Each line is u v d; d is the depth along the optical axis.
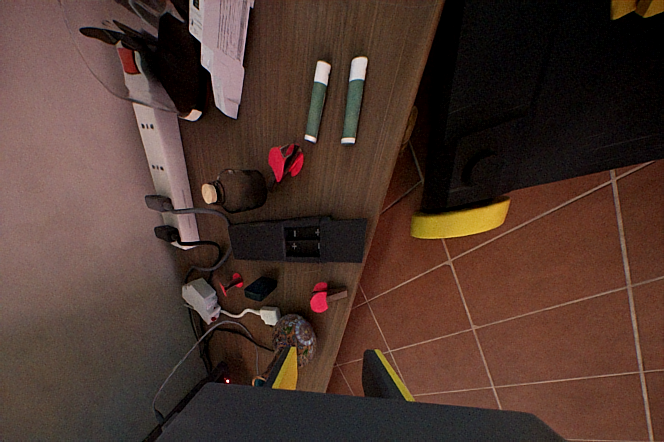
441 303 0.676
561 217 0.466
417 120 0.513
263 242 0.272
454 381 0.775
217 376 0.404
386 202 0.626
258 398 0.052
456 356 0.729
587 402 0.596
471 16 0.314
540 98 0.326
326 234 0.222
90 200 0.324
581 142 0.325
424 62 0.149
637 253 0.436
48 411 0.353
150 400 0.553
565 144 0.334
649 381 0.513
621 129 0.304
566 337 0.555
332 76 0.177
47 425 0.358
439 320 0.704
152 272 0.454
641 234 0.423
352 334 0.922
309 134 0.195
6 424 0.310
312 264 0.274
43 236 0.290
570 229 0.467
